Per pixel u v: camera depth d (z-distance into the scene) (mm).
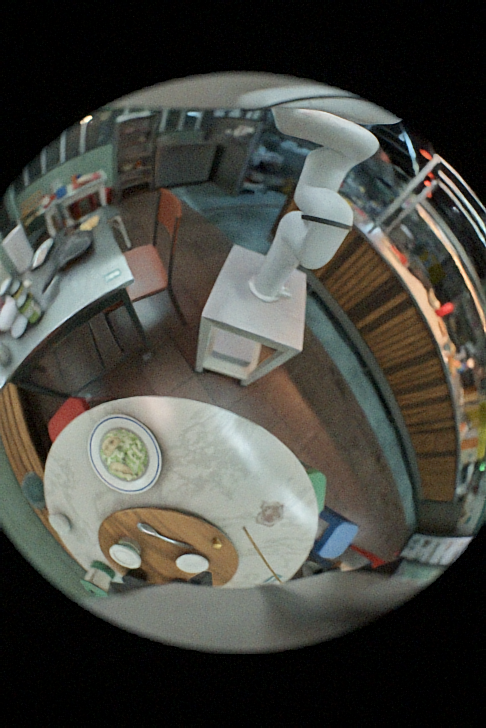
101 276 436
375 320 1175
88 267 430
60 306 369
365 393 1538
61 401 844
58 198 463
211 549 267
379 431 1467
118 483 291
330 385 1439
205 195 1936
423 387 991
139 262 821
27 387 383
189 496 342
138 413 371
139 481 310
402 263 912
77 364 956
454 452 711
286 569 303
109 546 191
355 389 1511
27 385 379
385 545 1031
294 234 338
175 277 1360
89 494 262
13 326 242
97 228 485
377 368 1366
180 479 351
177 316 1265
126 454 318
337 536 632
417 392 1060
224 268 604
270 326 576
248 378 1018
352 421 1402
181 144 1079
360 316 1277
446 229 467
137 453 330
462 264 415
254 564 299
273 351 1384
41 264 365
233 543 319
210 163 1666
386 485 1310
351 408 1437
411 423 1203
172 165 1406
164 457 358
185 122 1033
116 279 448
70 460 274
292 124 84
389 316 1050
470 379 1427
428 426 1015
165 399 399
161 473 344
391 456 1432
